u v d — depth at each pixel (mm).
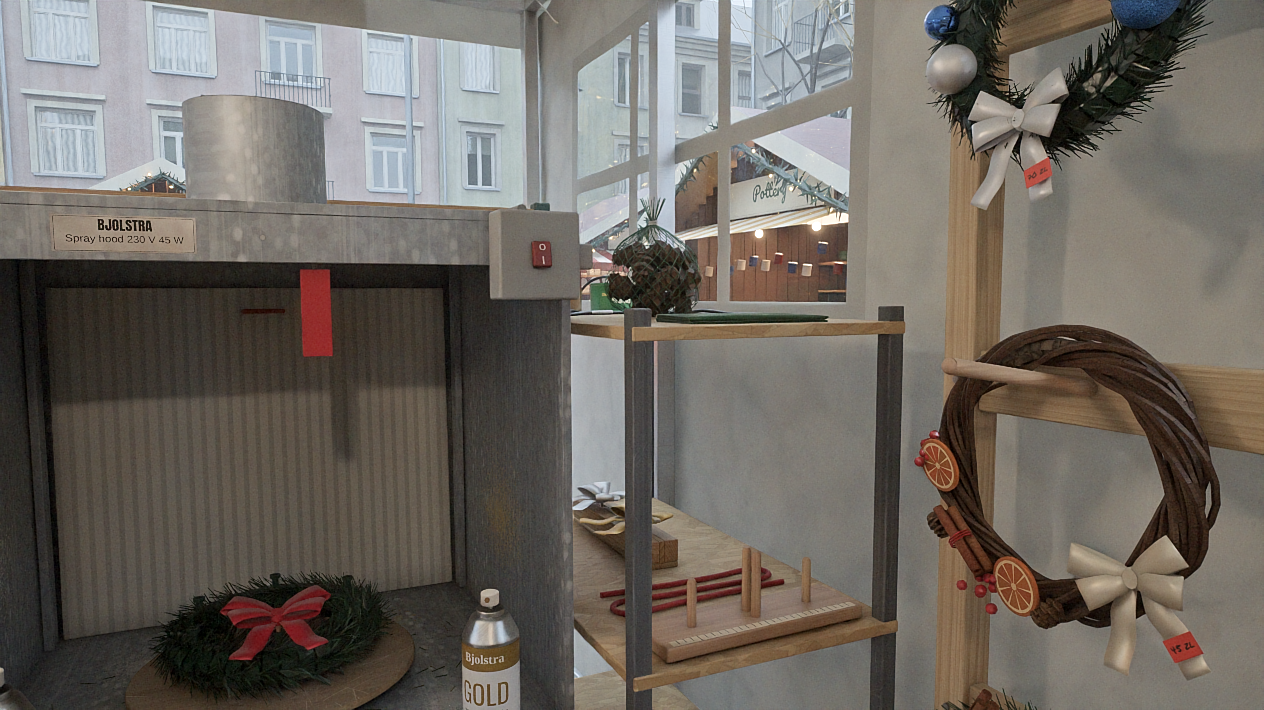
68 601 1258
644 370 892
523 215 890
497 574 1283
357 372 1428
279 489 1380
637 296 1217
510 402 1178
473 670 893
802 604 1075
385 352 1447
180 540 1320
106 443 1273
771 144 6389
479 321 1325
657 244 1248
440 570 1500
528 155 2619
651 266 1227
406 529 1472
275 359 1371
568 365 973
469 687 899
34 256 744
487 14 2636
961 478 883
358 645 1056
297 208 834
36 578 1197
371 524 1446
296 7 2399
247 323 1352
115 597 1284
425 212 889
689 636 975
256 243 821
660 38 1751
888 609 1070
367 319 1432
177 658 992
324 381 1405
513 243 887
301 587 1201
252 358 1356
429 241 893
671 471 1842
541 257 893
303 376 1391
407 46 8354
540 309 1036
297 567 1396
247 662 973
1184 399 692
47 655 1206
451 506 1553
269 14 2372
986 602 961
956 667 962
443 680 1122
